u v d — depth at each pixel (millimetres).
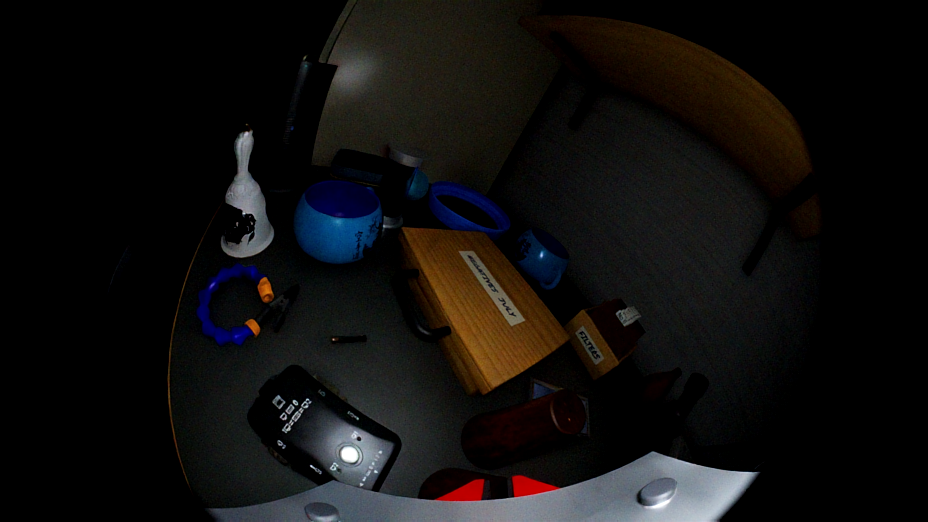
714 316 223
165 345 85
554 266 364
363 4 188
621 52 198
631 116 338
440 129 472
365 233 215
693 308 262
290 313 162
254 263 170
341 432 99
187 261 615
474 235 326
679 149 268
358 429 106
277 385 97
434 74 367
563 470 147
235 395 83
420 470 117
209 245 141
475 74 398
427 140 479
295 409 93
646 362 327
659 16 83
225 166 560
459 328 188
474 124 497
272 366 121
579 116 430
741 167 154
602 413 223
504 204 654
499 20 302
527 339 213
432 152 508
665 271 315
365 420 114
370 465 90
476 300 224
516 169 615
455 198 521
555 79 479
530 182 578
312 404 102
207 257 132
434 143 493
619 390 270
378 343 189
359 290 221
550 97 502
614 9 134
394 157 265
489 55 369
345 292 211
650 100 276
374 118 387
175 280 505
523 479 53
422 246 251
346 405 115
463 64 370
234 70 302
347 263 225
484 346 184
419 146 482
